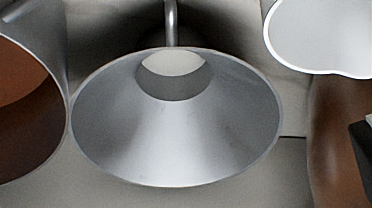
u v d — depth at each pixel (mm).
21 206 641
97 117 624
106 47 646
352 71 543
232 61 577
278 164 699
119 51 649
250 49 652
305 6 573
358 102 574
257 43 647
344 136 570
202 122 652
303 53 546
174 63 659
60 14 588
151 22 630
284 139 716
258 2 620
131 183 653
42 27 551
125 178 649
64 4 616
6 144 635
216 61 610
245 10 625
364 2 553
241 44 648
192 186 657
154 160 655
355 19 555
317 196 589
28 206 642
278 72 669
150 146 653
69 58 652
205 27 635
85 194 656
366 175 86
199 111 652
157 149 655
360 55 547
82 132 619
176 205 661
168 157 656
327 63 543
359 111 569
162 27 631
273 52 527
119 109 636
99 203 652
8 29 522
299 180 692
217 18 629
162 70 664
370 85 577
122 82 626
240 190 678
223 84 632
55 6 582
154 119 652
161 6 620
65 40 588
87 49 647
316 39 555
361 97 575
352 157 559
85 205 650
